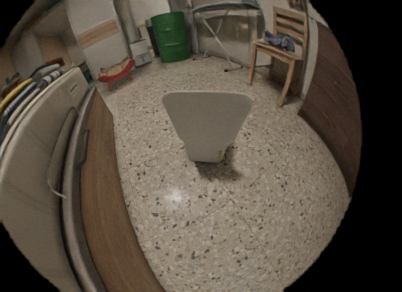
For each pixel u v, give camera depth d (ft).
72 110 1.365
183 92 0.713
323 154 1.046
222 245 0.987
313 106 1.311
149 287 0.500
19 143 0.334
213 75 3.888
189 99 0.763
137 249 1.030
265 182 1.376
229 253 0.872
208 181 1.656
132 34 6.215
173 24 4.153
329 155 0.906
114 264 0.532
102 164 1.575
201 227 1.237
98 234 0.693
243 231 1.031
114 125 3.025
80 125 1.344
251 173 1.547
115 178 1.777
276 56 1.678
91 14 2.940
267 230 0.891
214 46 5.291
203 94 0.692
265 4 1.201
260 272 0.420
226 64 4.588
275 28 1.602
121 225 1.140
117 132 2.803
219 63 4.756
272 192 1.232
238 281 0.458
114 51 5.304
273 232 0.822
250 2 1.302
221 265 0.770
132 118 3.041
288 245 0.509
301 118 1.862
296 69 1.970
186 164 1.921
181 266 0.879
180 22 4.167
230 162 1.766
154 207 1.543
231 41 4.060
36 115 0.599
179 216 1.400
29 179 0.351
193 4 4.015
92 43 4.306
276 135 1.825
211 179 1.665
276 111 2.221
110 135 2.488
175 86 3.736
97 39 4.292
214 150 1.531
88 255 0.395
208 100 0.731
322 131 1.162
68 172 0.825
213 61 5.047
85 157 0.995
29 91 0.607
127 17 5.073
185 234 1.211
